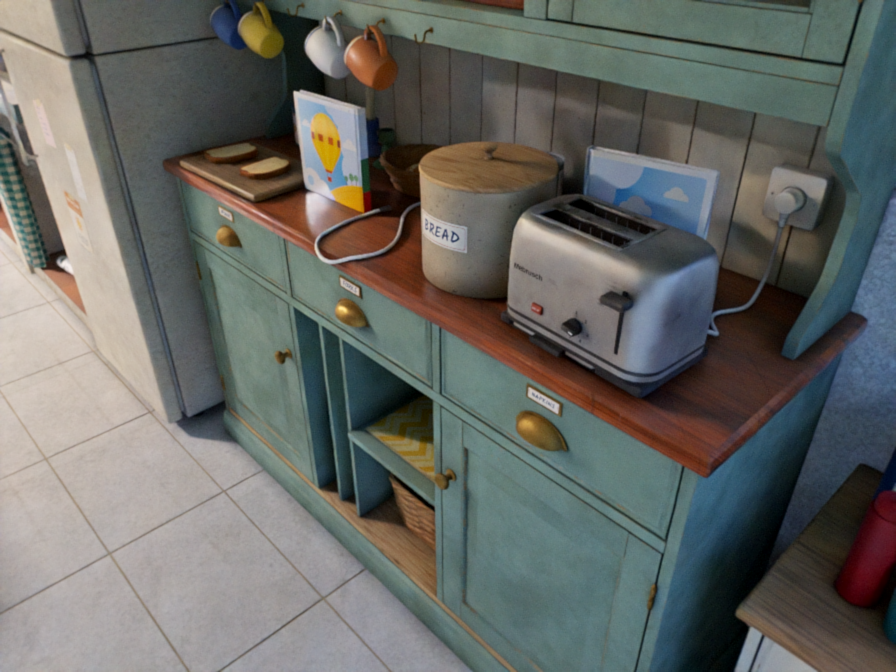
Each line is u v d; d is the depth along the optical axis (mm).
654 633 1100
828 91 812
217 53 1896
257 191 1570
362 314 1389
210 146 1985
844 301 1110
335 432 1759
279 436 2005
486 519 1341
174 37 1805
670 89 953
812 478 1345
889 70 835
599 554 1132
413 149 1687
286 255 1543
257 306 1772
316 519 1976
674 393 982
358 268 1306
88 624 1708
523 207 1125
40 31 1723
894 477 1064
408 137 1806
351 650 1646
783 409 1076
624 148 1349
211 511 2009
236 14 1631
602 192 1206
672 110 1248
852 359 1203
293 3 1506
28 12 1736
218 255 1822
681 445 896
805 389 1119
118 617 1723
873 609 998
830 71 803
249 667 1612
